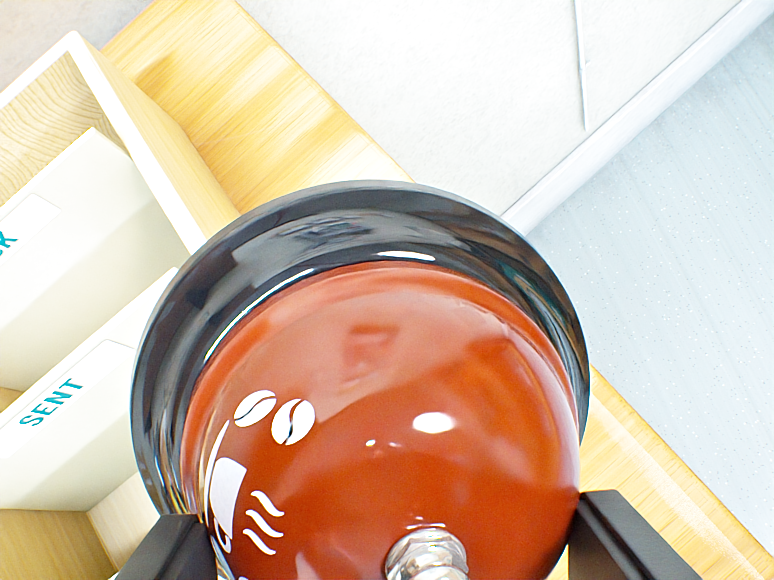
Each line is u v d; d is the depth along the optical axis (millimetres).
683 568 82
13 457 240
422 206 124
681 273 1012
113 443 277
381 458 92
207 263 120
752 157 1028
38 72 284
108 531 307
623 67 902
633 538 92
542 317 127
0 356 300
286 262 116
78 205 262
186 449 110
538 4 677
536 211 1036
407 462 92
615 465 272
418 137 716
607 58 855
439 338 99
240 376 104
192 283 120
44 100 296
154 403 122
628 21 819
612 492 109
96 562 294
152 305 222
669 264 1019
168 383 120
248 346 107
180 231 245
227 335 112
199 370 116
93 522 310
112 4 397
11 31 367
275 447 94
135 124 267
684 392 970
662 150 1064
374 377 94
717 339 977
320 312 105
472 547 96
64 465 267
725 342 973
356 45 560
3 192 319
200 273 120
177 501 126
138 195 278
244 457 96
